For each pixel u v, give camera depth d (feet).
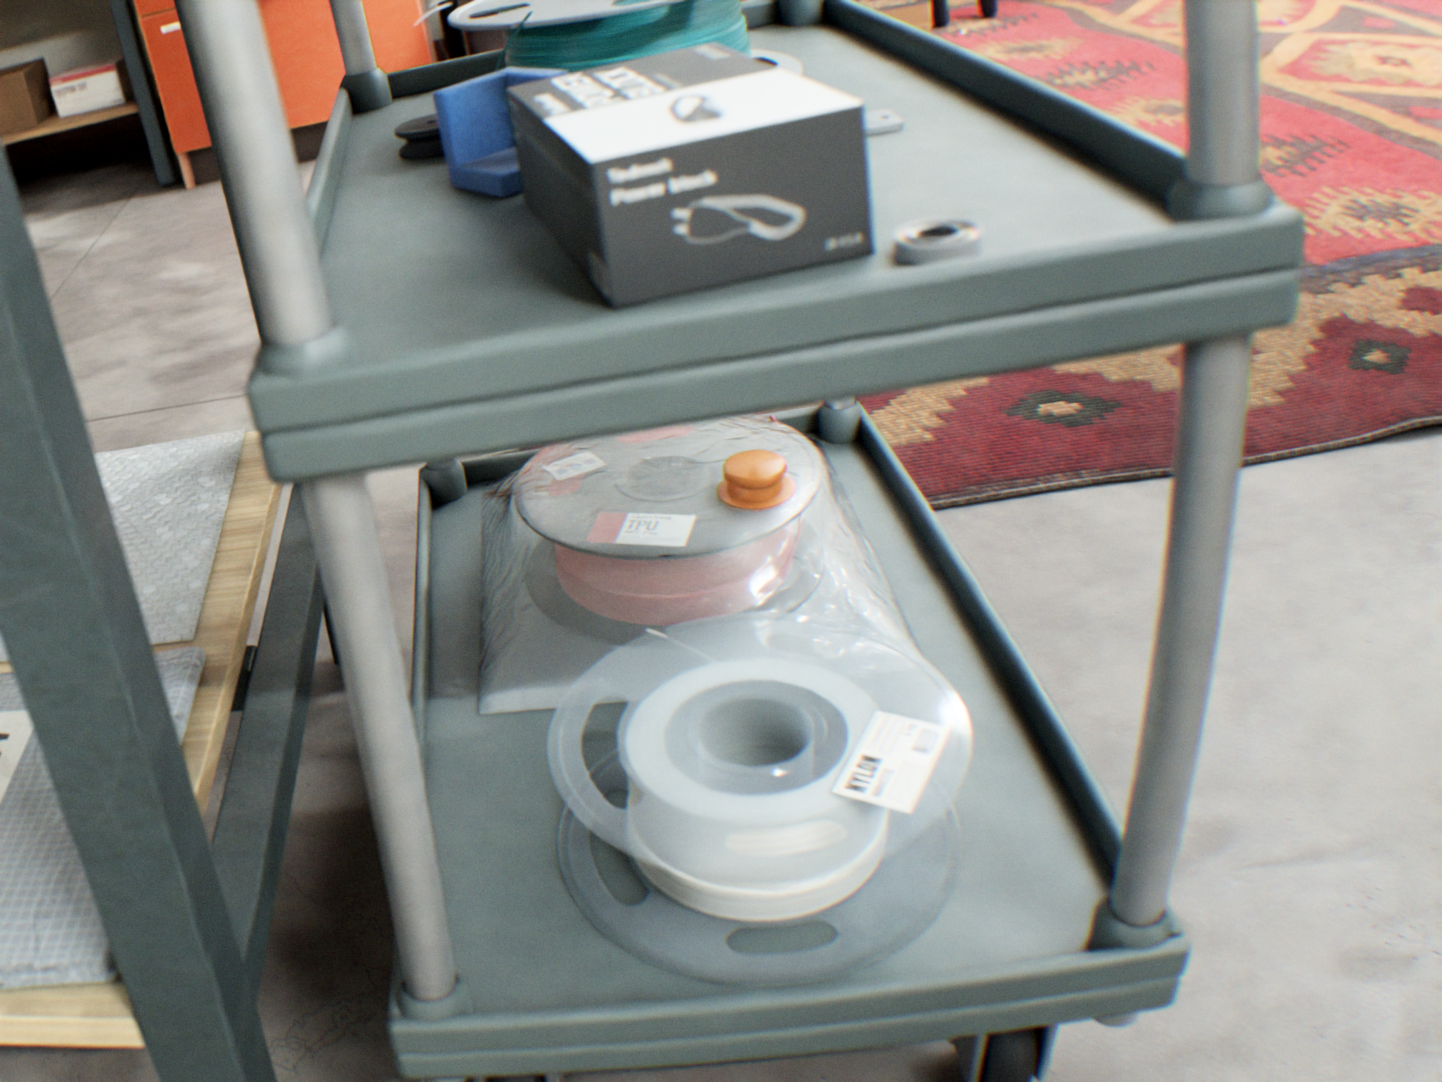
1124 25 6.839
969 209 1.370
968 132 1.612
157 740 1.527
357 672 1.541
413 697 2.447
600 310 1.437
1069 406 3.411
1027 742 1.826
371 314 1.650
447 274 1.705
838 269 1.335
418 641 2.611
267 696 2.412
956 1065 1.826
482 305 1.563
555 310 1.478
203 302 7.015
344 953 2.596
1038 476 3.178
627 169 1.358
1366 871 1.730
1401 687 2.022
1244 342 1.064
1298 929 1.713
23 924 1.876
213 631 2.568
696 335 1.224
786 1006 1.538
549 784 2.179
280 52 9.007
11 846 2.055
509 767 2.256
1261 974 1.681
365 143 2.572
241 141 1.309
